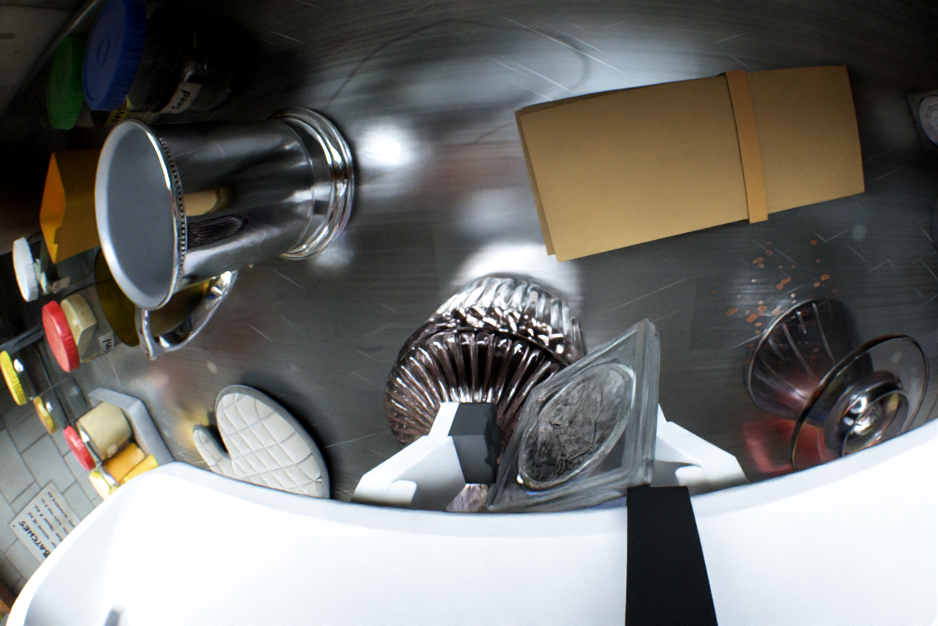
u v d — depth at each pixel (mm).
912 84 180
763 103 179
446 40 189
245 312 243
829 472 51
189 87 150
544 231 207
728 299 230
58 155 131
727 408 254
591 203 198
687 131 186
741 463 271
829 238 216
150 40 126
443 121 203
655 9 182
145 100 135
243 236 136
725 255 222
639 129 186
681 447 76
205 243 113
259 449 252
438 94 199
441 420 93
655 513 50
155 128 90
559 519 53
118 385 290
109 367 283
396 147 208
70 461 453
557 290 230
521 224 220
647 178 194
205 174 108
